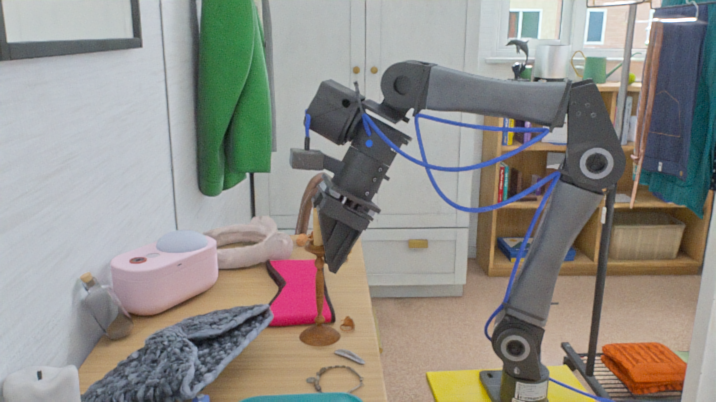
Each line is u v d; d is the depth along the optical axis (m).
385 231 2.851
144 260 0.960
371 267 2.902
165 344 0.782
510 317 0.844
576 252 3.380
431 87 0.790
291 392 0.771
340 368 0.826
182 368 0.698
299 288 1.041
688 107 1.779
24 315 0.709
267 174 2.756
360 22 2.601
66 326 0.823
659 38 1.852
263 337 0.906
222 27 1.540
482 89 0.773
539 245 0.809
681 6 1.832
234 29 1.539
